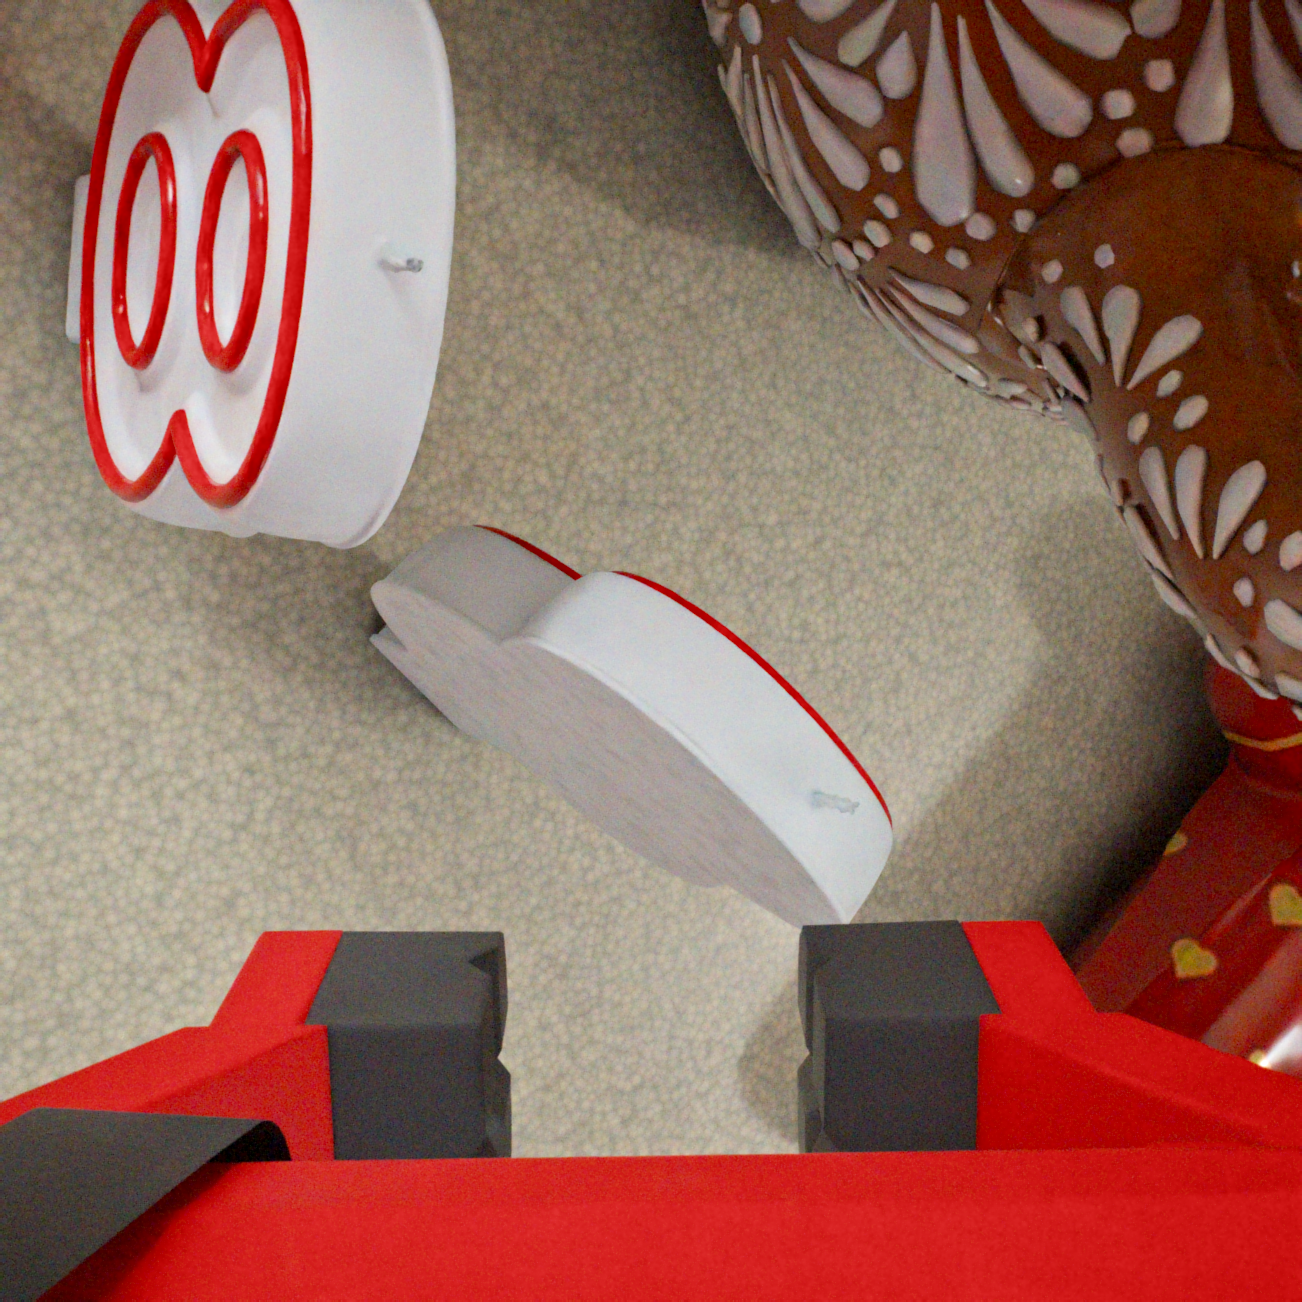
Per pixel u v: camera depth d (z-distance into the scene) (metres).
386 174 0.142
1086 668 0.301
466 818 0.244
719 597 0.259
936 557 0.279
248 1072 0.093
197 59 0.160
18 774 0.212
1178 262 0.177
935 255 0.199
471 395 0.233
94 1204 0.059
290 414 0.144
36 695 0.212
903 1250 0.058
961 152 0.188
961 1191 0.062
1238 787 0.301
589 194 0.237
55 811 0.215
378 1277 0.057
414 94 0.144
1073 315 0.183
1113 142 0.183
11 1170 0.062
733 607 0.261
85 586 0.212
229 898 0.229
